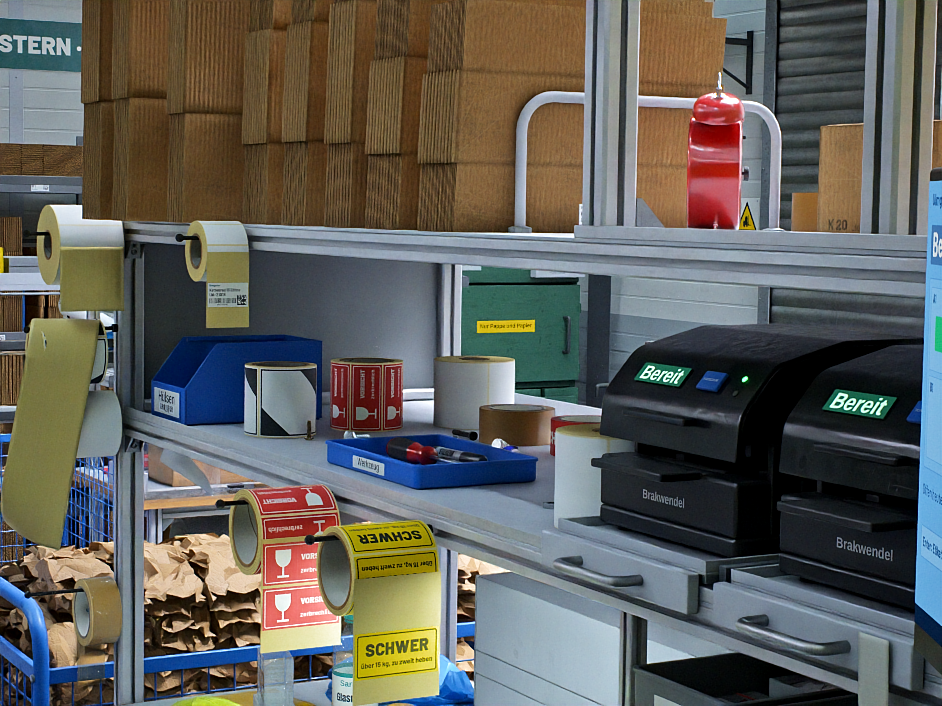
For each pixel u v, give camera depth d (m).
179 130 2.550
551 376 9.620
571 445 1.924
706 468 1.716
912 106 1.412
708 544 1.671
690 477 1.672
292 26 2.357
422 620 1.994
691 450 1.687
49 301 8.326
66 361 2.866
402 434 2.742
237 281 2.457
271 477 2.456
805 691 1.750
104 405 2.920
